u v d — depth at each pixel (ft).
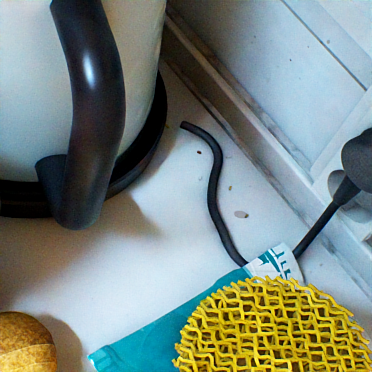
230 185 2.124
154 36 1.726
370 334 2.004
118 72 1.410
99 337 1.884
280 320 1.785
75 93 1.410
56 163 1.818
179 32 2.192
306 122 1.997
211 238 2.046
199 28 2.158
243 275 1.940
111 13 1.537
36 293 1.905
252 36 2.004
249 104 2.111
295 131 2.047
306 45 1.869
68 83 1.653
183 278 1.985
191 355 1.717
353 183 1.761
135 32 1.631
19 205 1.920
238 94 2.128
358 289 2.054
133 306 1.932
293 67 1.940
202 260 2.015
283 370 1.741
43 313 1.887
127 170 2.009
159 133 2.067
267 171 2.147
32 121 1.731
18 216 1.968
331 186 1.949
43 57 1.581
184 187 2.098
